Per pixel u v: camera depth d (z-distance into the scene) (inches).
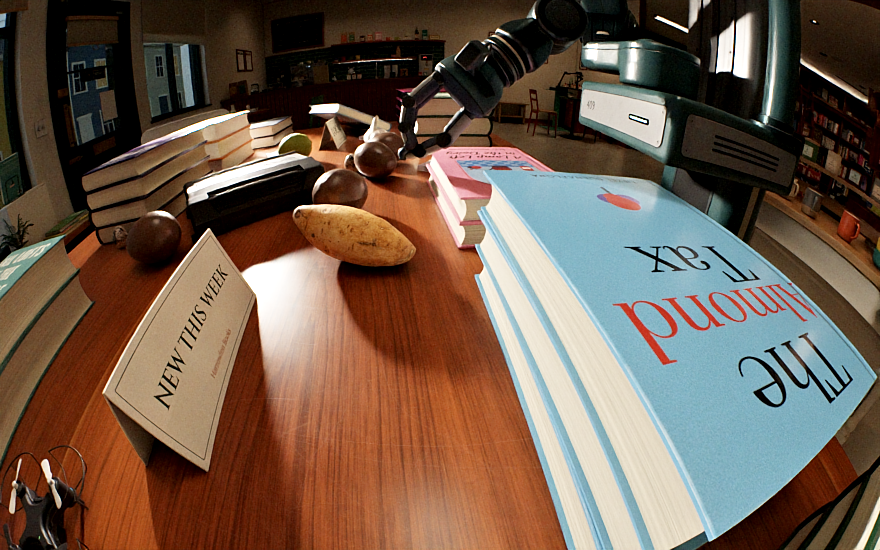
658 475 2.74
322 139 28.36
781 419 2.23
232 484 5.09
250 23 165.50
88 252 13.52
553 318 5.51
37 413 4.74
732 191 14.61
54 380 5.96
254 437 6.08
